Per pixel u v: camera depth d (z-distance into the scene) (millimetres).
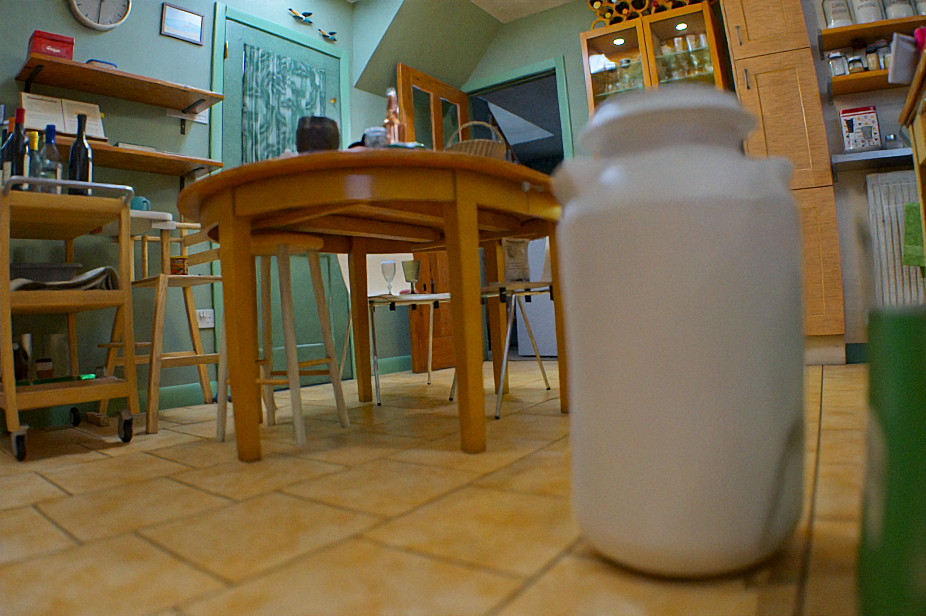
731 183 617
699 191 617
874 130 2268
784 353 628
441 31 3639
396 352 3746
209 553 827
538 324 4215
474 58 4023
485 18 3797
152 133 2416
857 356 2451
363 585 722
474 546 843
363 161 1296
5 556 747
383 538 893
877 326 461
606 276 680
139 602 648
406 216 1772
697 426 620
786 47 2497
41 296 1449
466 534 895
